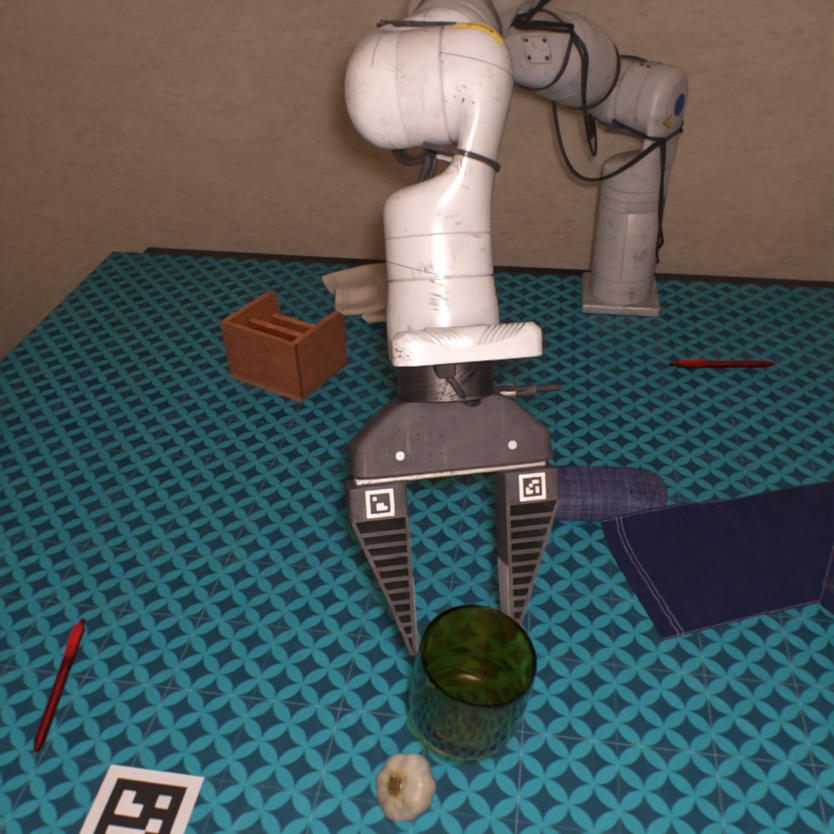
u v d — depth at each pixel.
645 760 0.678
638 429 1.031
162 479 0.974
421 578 0.841
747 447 0.998
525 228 1.675
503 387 0.562
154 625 0.801
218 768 0.681
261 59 1.545
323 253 1.760
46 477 0.981
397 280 0.536
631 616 0.797
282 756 0.688
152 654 0.774
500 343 0.490
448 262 0.518
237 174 1.681
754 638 0.774
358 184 1.663
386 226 0.537
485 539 0.883
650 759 0.679
